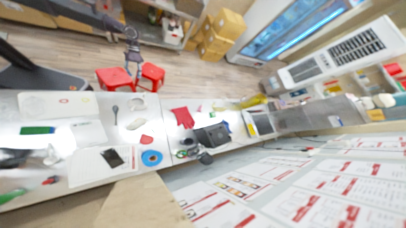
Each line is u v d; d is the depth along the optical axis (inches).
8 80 39.79
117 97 33.66
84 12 18.45
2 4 43.14
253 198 18.55
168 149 35.15
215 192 22.31
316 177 21.76
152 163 25.40
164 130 36.47
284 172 26.10
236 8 90.13
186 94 81.87
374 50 70.07
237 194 20.41
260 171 28.83
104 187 36.97
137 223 11.81
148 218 12.31
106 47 67.95
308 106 48.99
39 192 22.30
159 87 68.36
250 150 54.30
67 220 21.41
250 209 16.20
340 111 41.64
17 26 53.22
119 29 20.44
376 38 65.78
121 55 70.34
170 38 77.53
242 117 54.09
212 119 46.09
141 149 32.05
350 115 39.84
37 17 48.77
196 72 92.95
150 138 31.83
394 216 11.81
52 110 26.68
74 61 58.59
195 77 90.75
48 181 21.49
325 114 44.98
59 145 25.48
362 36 69.51
